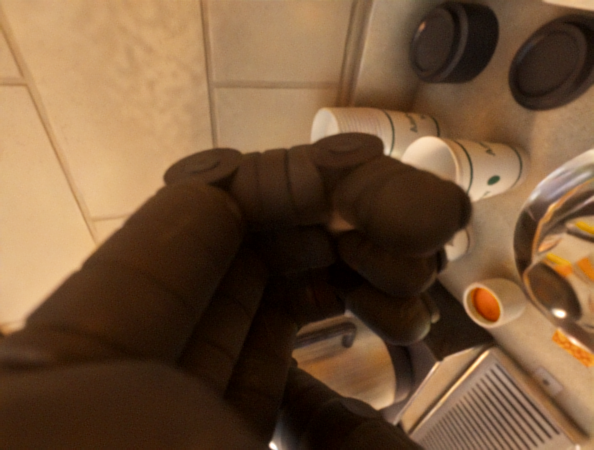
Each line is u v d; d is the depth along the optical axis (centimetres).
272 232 8.7
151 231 5.3
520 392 40.9
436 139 33.7
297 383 10.0
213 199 6.4
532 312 40.1
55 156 41.0
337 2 41.6
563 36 31.2
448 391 56.9
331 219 7.3
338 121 40.1
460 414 51.8
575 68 30.3
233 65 41.8
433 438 59.5
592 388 35.0
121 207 48.6
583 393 36.0
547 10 33.3
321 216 7.1
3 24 31.9
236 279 7.8
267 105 46.8
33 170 41.0
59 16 33.0
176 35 37.6
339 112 41.0
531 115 36.5
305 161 6.7
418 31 42.0
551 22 32.6
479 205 44.8
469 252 47.6
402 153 45.6
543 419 38.5
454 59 38.6
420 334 8.3
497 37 38.5
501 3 37.6
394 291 7.4
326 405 8.9
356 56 47.1
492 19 37.9
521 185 38.8
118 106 40.0
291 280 10.2
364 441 7.3
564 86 31.4
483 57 39.2
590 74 30.2
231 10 38.0
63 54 35.0
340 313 10.0
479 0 40.0
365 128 41.2
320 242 8.5
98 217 48.2
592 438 35.8
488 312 41.2
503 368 42.7
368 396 44.5
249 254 8.5
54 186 43.2
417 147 37.4
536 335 40.0
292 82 46.0
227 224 6.3
